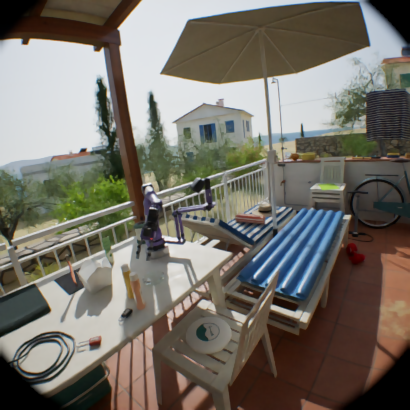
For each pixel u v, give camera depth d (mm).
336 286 1865
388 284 1739
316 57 2220
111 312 903
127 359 1422
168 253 1380
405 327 1266
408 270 1842
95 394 1105
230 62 2431
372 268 2002
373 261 2106
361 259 2107
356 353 1210
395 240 2400
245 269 1640
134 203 1889
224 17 1316
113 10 1515
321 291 1420
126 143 1762
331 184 3096
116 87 1658
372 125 2701
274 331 1520
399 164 2653
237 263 1900
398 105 2437
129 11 1463
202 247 1401
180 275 1127
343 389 1006
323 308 1648
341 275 1998
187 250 1387
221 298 1322
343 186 2914
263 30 1921
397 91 2402
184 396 1139
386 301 1562
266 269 1618
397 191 2555
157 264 1264
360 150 6808
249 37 2049
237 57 2356
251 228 2480
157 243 1328
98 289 1062
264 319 950
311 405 969
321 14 1388
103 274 1069
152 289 1038
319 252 1720
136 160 1842
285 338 1445
